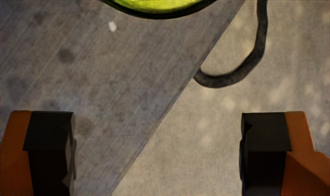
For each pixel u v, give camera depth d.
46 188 0.166
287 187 0.163
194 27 0.389
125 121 0.380
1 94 0.345
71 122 0.170
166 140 1.440
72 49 0.358
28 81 0.350
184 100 1.443
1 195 0.155
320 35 1.581
